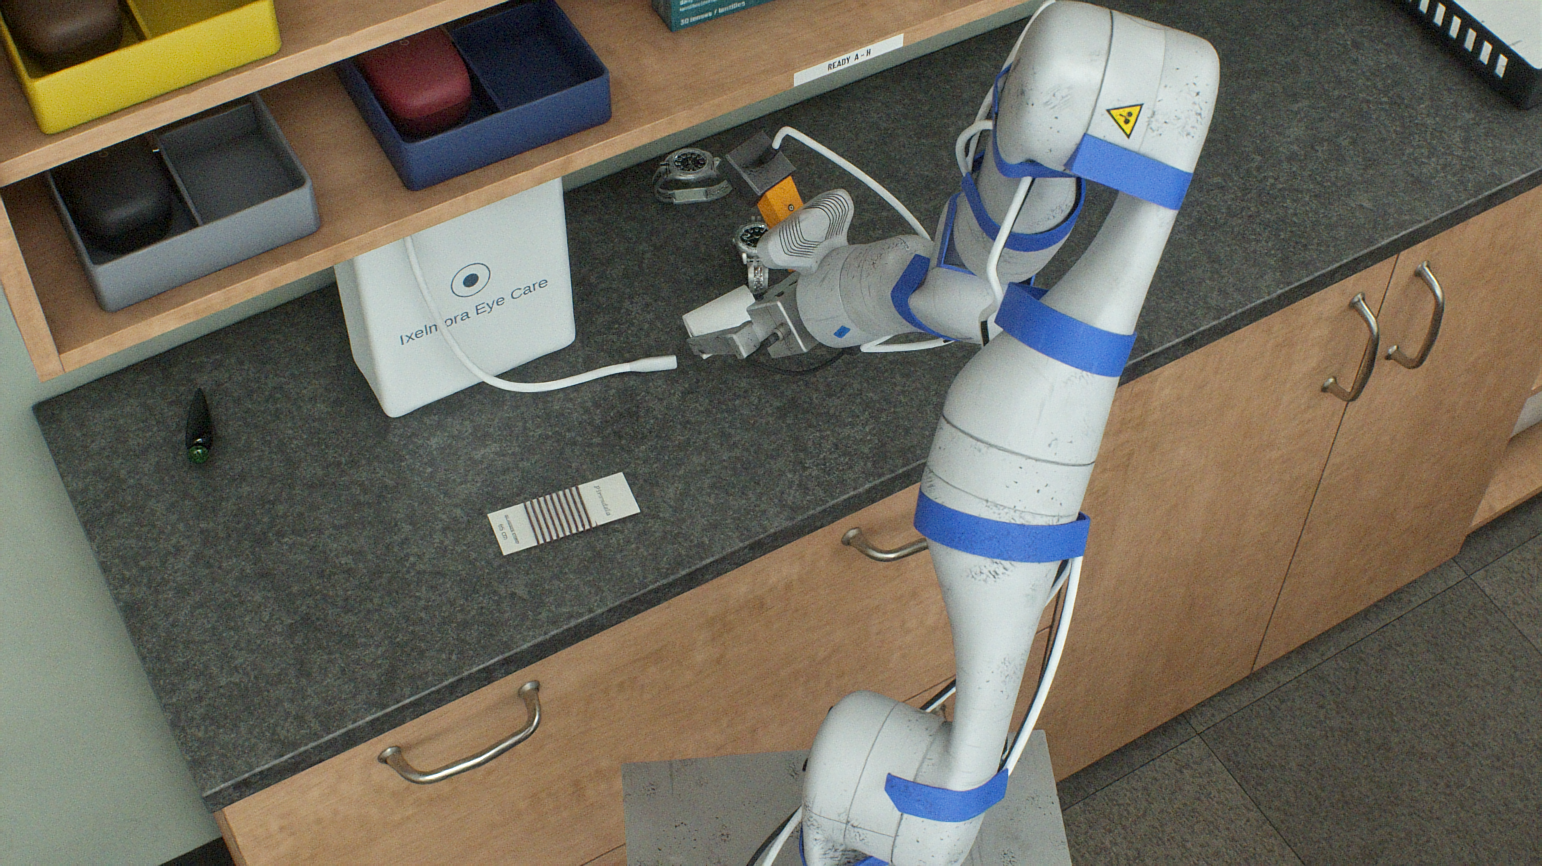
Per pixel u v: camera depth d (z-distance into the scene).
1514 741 2.569
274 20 1.234
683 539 1.637
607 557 1.623
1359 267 1.886
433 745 1.621
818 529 1.680
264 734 1.508
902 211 1.440
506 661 1.565
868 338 1.478
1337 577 2.466
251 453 1.685
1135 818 2.491
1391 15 2.108
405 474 1.674
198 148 1.423
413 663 1.553
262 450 1.687
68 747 2.065
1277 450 2.106
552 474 1.677
